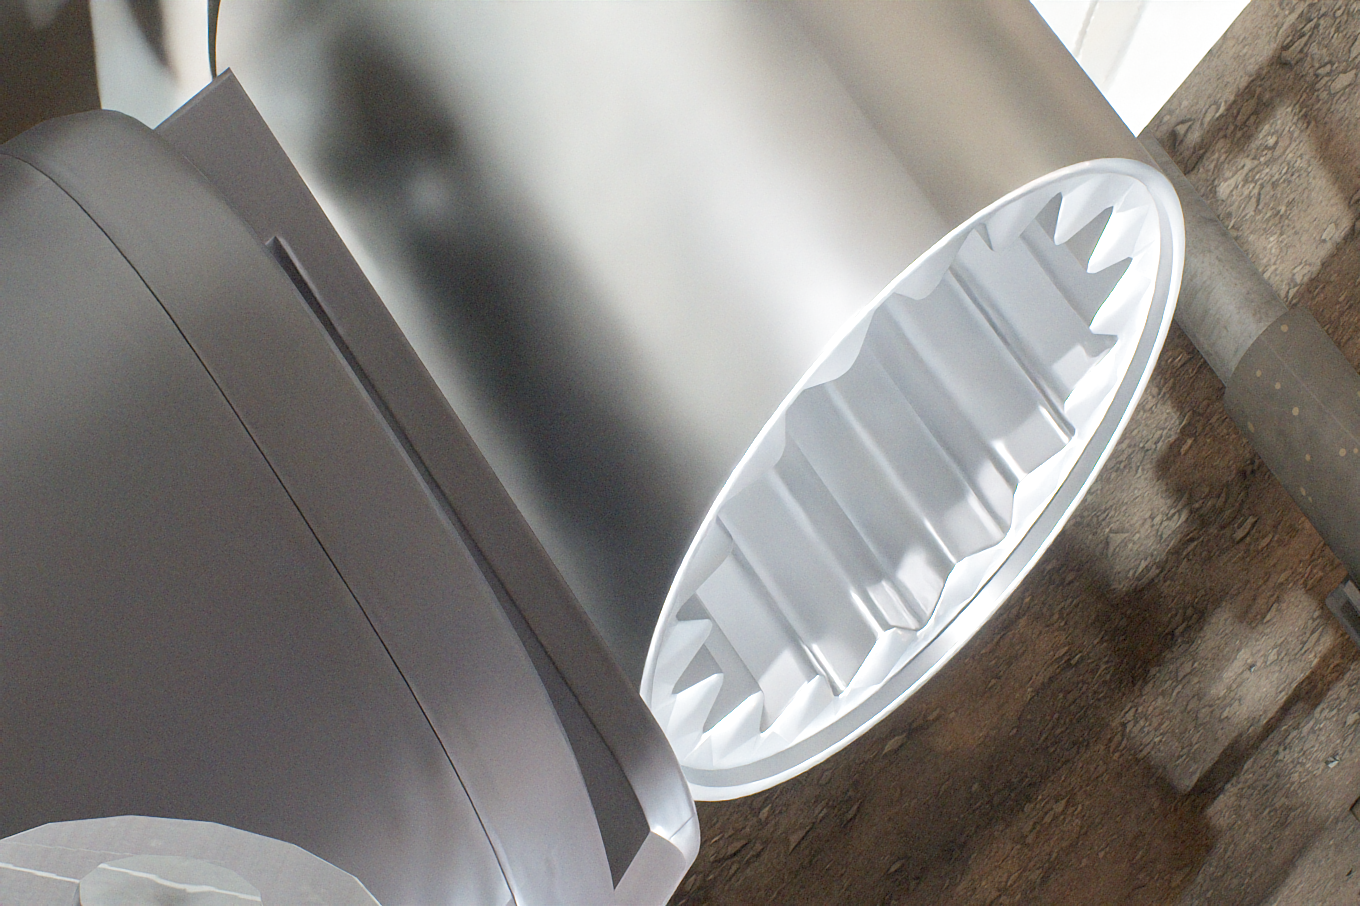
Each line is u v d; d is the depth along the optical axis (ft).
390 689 0.667
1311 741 11.283
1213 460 9.501
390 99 0.756
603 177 0.728
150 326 0.676
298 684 0.661
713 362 0.713
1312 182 8.896
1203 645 10.218
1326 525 6.341
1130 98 1.096
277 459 0.673
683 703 0.763
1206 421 9.326
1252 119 8.478
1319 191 8.952
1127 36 1.072
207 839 0.412
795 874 9.305
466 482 0.718
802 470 0.833
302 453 0.675
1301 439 6.345
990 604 0.825
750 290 0.712
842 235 0.710
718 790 0.788
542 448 0.740
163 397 0.671
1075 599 9.447
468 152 0.744
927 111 0.722
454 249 0.748
